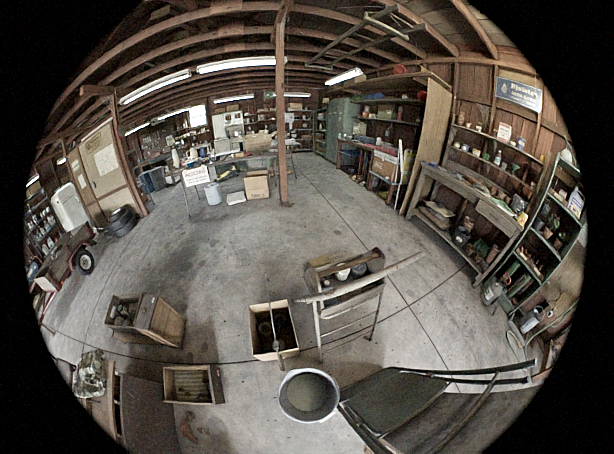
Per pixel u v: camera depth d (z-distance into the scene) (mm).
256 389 636
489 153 951
